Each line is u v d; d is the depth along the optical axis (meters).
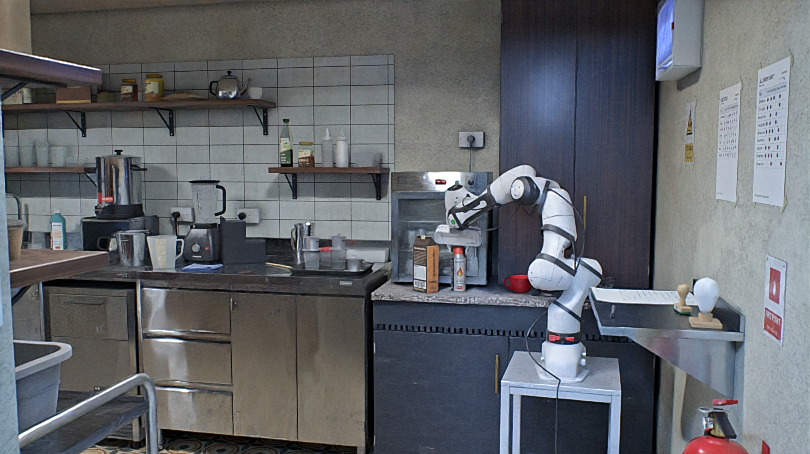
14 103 3.764
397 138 3.483
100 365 3.270
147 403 1.437
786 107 1.338
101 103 3.547
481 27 3.348
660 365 2.742
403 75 3.448
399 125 3.475
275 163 3.622
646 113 2.896
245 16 3.594
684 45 2.102
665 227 2.694
